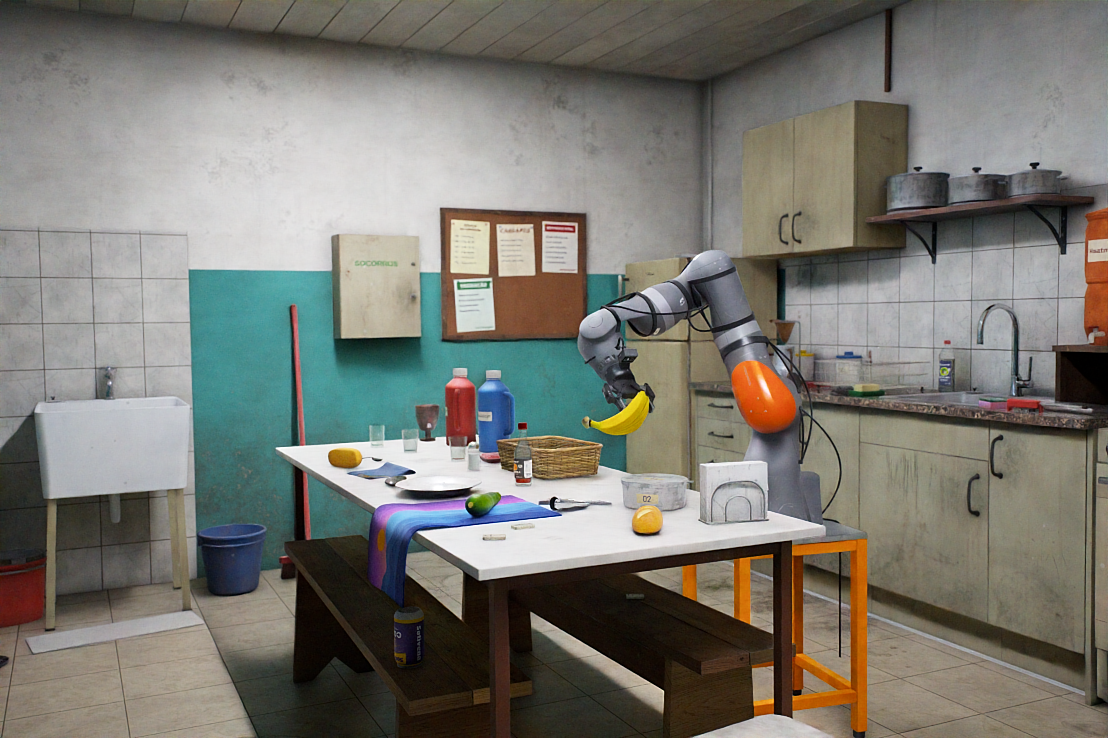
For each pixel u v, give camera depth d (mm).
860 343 4781
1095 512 3117
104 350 4568
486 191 5333
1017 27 3967
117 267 4577
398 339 5161
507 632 1929
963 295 4228
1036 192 3671
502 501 2500
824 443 4188
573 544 2035
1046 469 3247
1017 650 3451
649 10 4512
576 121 5544
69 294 4499
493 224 5341
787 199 4757
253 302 4844
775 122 5307
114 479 4071
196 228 4720
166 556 4720
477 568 1851
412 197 5161
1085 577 3143
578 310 5581
